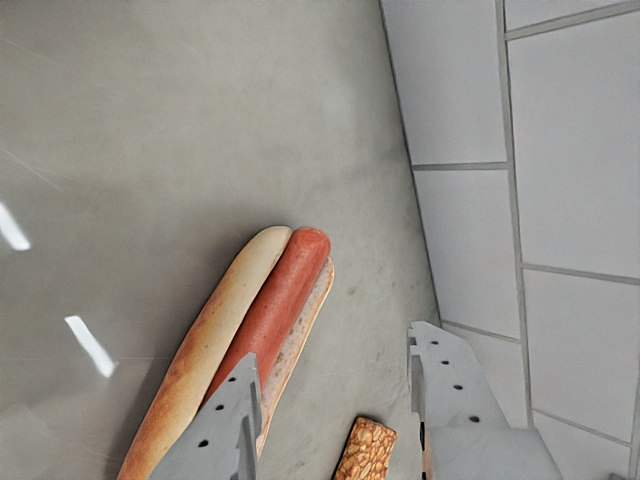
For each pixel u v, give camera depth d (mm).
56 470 117
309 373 205
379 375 261
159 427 117
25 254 107
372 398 256
